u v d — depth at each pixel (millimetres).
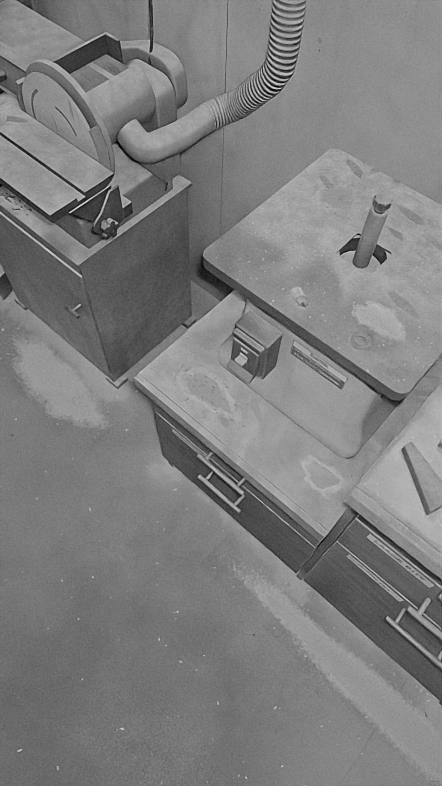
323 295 873
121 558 1576
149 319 1765
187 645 1467
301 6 971
